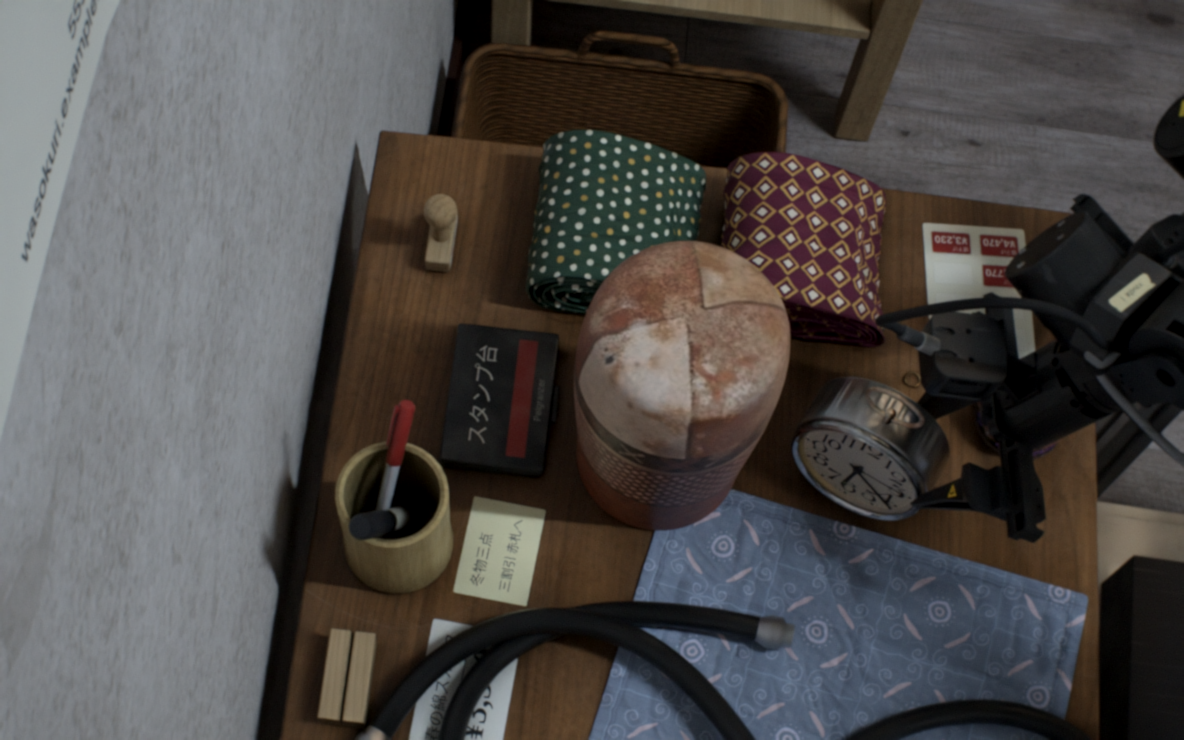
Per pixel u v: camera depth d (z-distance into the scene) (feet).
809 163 4.046
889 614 3.821
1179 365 3.024
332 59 3.734
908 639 3.799
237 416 3.097
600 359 3.283
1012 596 3.859
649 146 4.055
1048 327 3.295
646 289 3.312
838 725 3.711
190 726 2.934
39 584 1.926
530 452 3.854
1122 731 5.481
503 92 6.532
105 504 2.200
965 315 3.353
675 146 6.750
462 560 3.799
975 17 7.525
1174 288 3.241
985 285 4.171
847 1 6.535
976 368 3.296
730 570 3.833
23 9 1.609
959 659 3.786
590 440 3.554
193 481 2.760
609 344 3.275
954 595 3.850
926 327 3.355
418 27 5.490
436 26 6.115
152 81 2.188
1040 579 3.883
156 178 2.278
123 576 2.339
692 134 6.671
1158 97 7.437
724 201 4.210
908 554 3.881
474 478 3.878
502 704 3.677
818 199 4.027
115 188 2.074
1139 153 7.309
